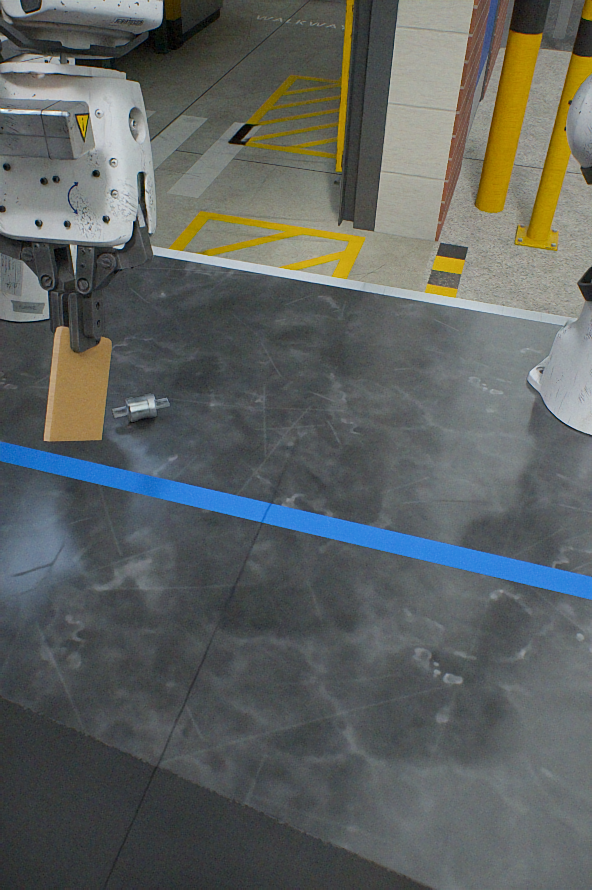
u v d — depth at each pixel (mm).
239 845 577
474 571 778
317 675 686
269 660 696
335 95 3894
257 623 725
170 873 562
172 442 906
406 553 792
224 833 583
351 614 735
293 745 638
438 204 2689
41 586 749
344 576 769
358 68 2529
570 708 670
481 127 3626
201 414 945
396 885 560
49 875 558
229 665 691
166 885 556
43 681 675
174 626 720
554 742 647
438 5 2300
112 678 679
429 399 979
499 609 744
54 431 521
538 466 894
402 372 1020
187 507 831
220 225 2828
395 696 674
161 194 3003
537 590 763
